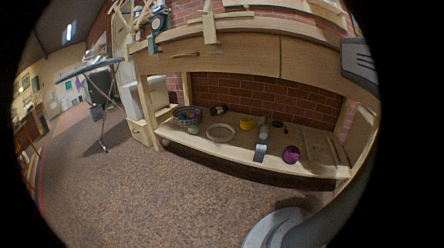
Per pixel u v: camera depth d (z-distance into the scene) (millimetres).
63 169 625
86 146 1062
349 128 409
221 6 736
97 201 488
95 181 649
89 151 985
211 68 466
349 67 54
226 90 1088
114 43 1788
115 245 235
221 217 484
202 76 1158
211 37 337
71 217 231
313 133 642
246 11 266
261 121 738
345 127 451
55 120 2144
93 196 513
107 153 988
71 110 2834
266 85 869
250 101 1005
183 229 429
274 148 622
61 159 745
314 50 214
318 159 424
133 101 984
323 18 271
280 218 344
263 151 542
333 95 501
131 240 310
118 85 2217
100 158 910
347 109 378
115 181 698
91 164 814
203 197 623
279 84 800
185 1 847
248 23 268
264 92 902
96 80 2083
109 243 229
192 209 550
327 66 201
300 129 724
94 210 408
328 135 557
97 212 405
